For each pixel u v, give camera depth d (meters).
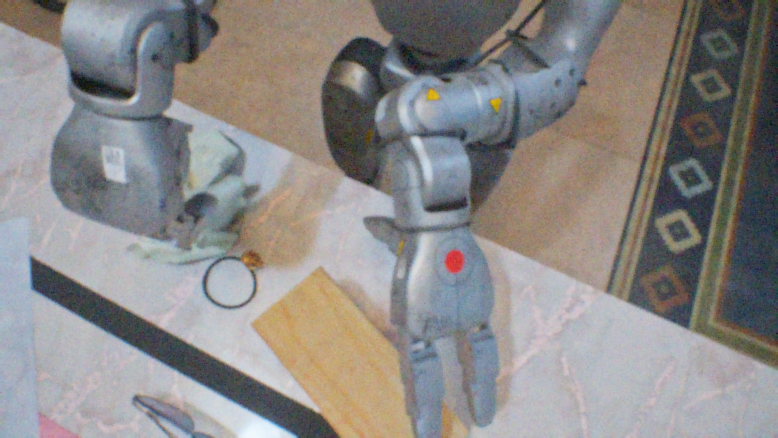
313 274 0.488
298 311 0.474
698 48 1.689
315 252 0.588
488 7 0.527
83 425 0.514
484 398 0.415
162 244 0.552
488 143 0.439
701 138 1.560
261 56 1.639
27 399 0.518
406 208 0.378
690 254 1.421
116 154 0.310
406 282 0.372
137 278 0.572
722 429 0.527
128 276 0.572
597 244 1.431
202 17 0.325
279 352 0.459
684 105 1.603
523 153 1.532
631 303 1.366
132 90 0.296
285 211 0.605
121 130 0.305
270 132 1.538
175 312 0.559
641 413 0.531
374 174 1.099
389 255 0.589
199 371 0.537
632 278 1.391
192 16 0.313
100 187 0.323
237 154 0.631
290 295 0.479
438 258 0.375
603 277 1.396
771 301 1.376
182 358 0.541
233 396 0.528
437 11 0.552
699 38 1.705
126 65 0.280
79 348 0.542
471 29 0.564
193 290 0.568
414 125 0.371
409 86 0.373
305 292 0.481
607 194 1.489
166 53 0.297
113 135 0.306
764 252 1.428
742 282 1.394
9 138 0.633
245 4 1.717
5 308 0.554
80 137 0.309
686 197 1.485
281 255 0.585
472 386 0.412
